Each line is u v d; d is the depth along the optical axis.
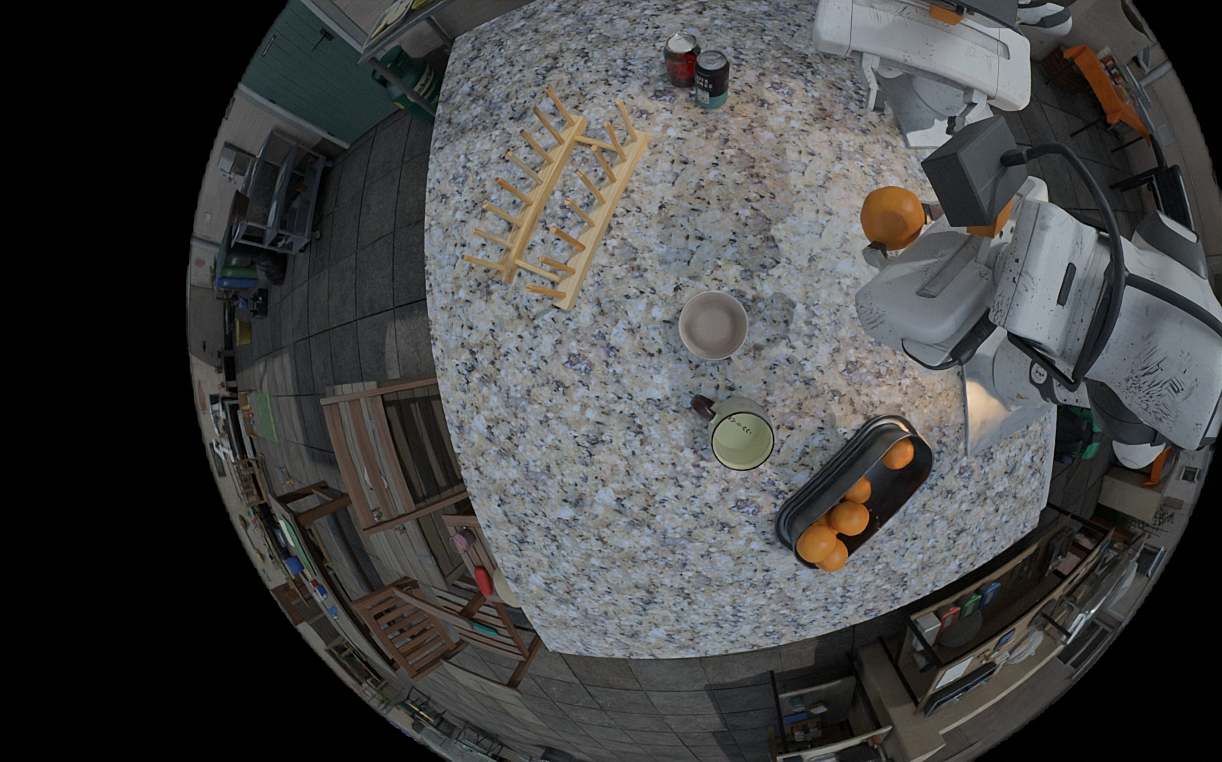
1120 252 0.069
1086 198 1.429
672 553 0.492
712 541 0.494
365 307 1.385
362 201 1.422
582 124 0.516
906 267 0.208
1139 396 0.064
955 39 0.162
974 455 0.499
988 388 0.495
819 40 0.200
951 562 0.485
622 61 0.539
